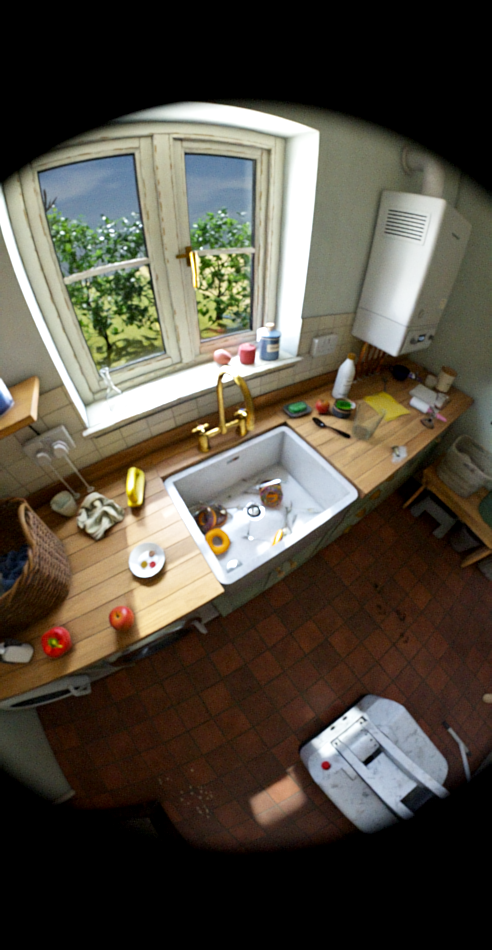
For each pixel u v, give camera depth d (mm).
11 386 504
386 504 1846
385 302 860
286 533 992
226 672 1170
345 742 714
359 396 1214
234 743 925
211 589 637
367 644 1232
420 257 630
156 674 1146
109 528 746
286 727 976
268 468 1210
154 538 729
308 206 565
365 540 1661
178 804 677
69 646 491
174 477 901
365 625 1304
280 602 1418
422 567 1507
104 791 666
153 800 677
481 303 956
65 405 632
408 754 598
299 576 1517
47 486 763
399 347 925
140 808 598
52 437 639
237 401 1030
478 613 1248
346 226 653
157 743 903
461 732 783
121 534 734
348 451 958
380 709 809
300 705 1048
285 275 825
